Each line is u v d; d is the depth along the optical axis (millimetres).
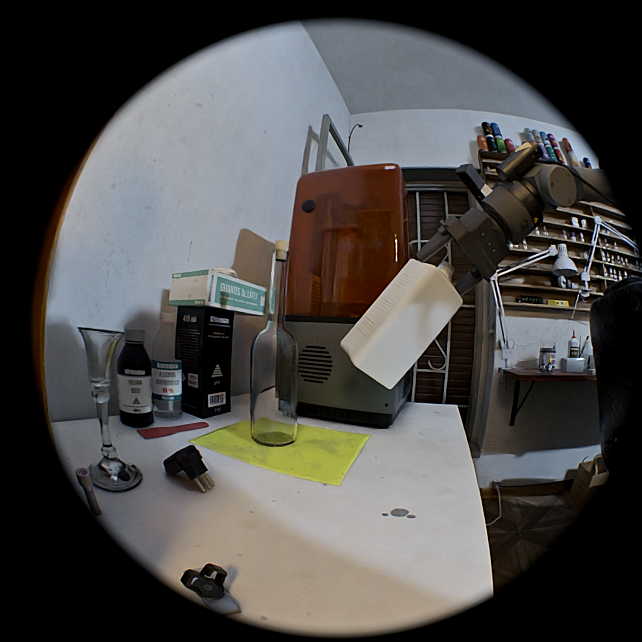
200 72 462
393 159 1608
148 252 506
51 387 274
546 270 1197
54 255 272
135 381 375
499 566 642
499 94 1147
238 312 623
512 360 1317
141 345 403
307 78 1052
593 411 1076
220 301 530
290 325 628
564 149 1156
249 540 180
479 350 1538
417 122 1559
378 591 126
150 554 116
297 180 1116
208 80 506
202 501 225
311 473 337
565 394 1173
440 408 758
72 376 328
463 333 1639
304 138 1127
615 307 518
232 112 655
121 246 432
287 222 1077
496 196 330
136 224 459
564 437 1142
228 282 549
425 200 1755
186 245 616
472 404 1528
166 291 572
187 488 242
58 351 298
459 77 1132
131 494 187
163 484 233
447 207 1681
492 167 1362
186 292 506
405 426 583
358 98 1549
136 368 377
